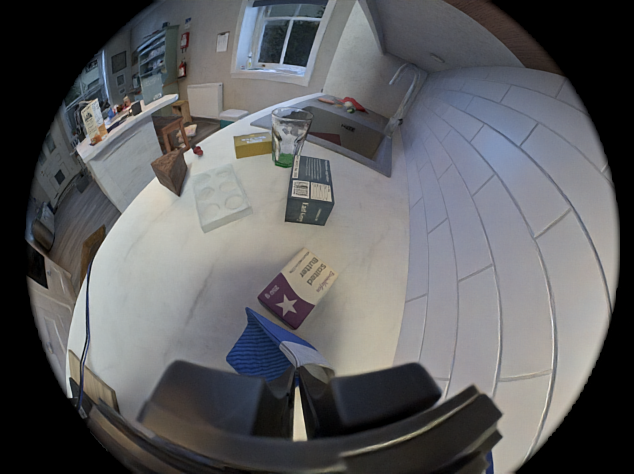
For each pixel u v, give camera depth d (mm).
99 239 456
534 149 67
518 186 104
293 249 281
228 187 307
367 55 603
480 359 94
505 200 127
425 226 318
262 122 462
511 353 63
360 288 278
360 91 855
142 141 593
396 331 255
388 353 232
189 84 1310
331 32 737
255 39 930
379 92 817
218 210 277
